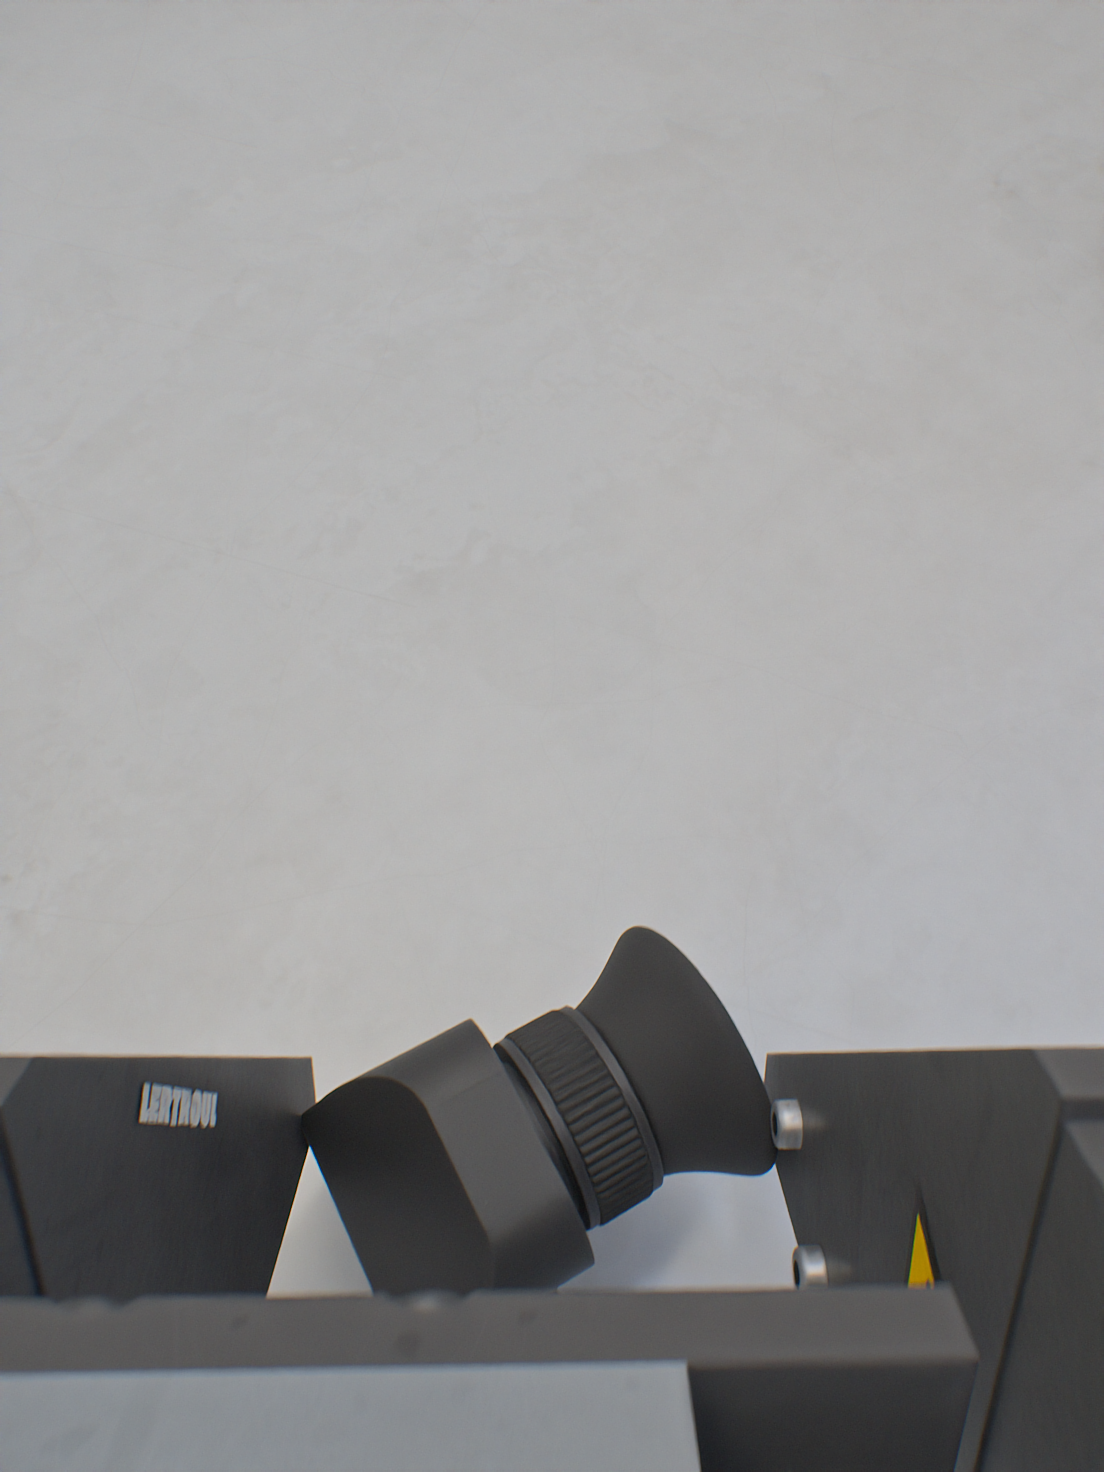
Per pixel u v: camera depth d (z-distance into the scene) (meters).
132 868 0.206
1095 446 0.289
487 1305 0.052
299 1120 0.148
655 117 0.338
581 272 0.300
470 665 0.235
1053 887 0.225
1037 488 0.279
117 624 0.231
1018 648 0.254
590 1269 0.182
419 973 0.202
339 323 0.280
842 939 0.214
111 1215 0.083
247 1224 0.122
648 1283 0.182
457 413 0.270
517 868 0.214
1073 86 0.373
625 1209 0.147
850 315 0.303
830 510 0.268
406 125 0.323
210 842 0.210
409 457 0.262
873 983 0.211
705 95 0.346
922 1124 0.093
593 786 0.225
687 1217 0.187
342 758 0.222
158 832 0.210
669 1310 0.052
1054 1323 0.070
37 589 0.233
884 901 0.219
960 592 0.260
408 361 0.277
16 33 0.324
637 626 0.245
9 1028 0.190
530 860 0.215
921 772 0.235
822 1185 0.127
